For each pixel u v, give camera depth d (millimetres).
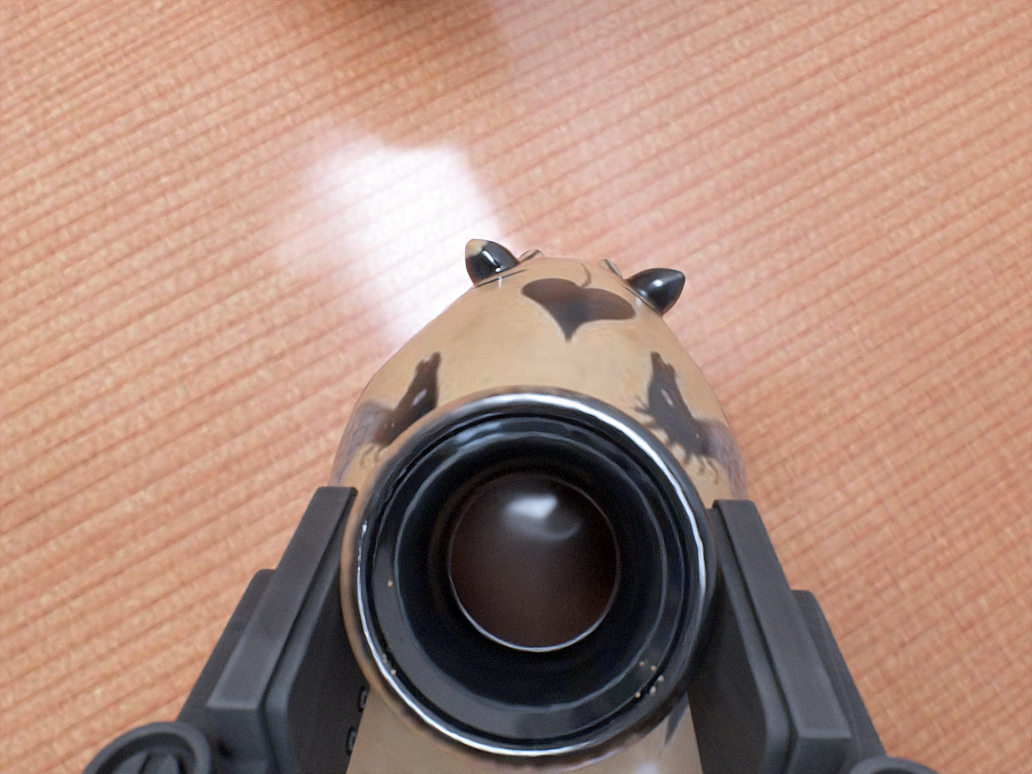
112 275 207
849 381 208
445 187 213
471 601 185
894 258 213
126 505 198
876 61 222
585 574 184
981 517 203
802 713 67
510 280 154
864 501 203
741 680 77
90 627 193
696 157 216
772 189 216
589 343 131
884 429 206
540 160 215
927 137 219
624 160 216
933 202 216
